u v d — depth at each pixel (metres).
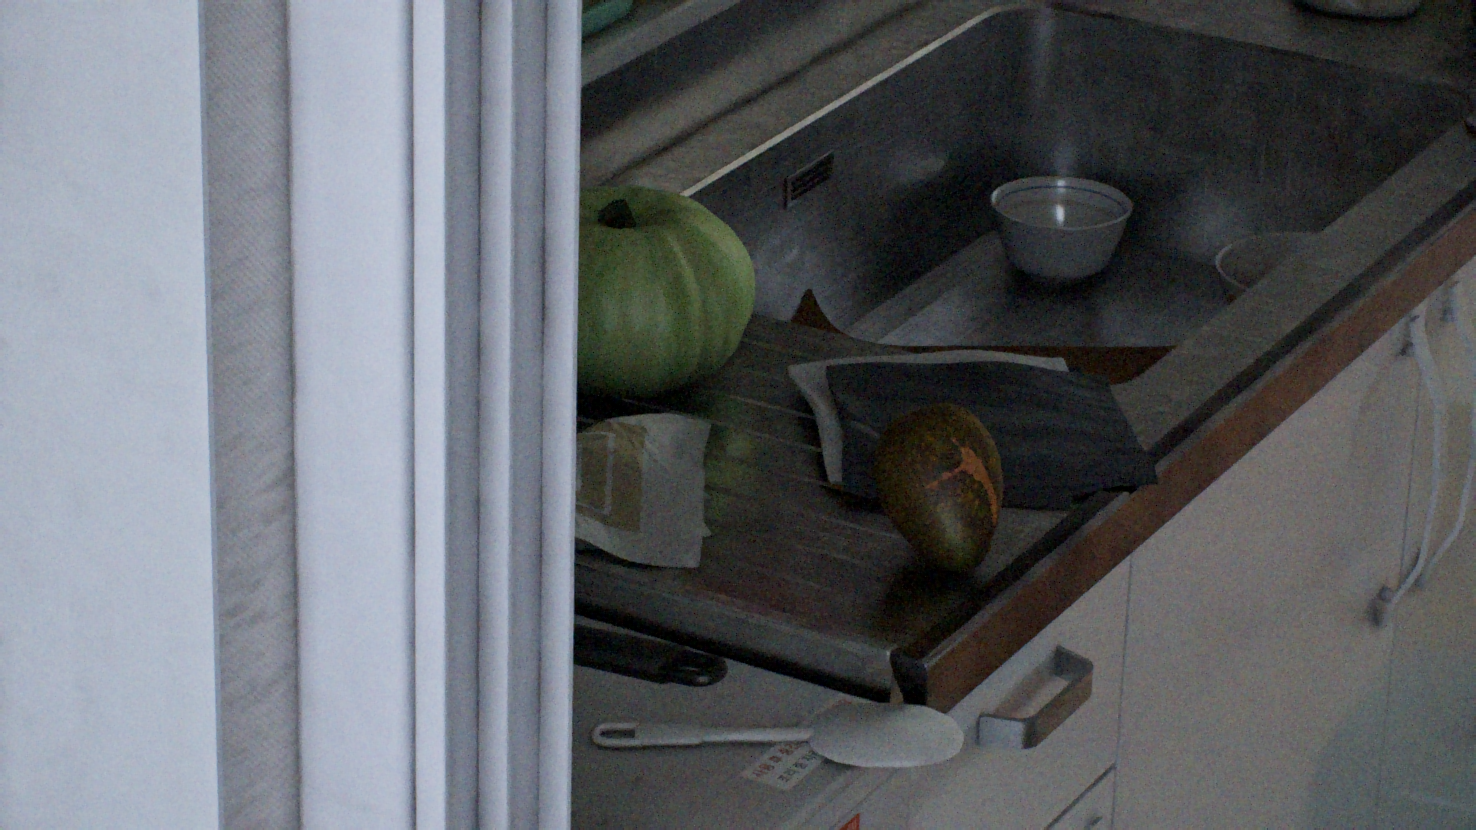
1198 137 3.357
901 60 3.254
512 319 1.407
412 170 1.355
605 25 2.976
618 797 2.267
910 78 3.266
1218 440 2.666
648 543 2.487
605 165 3.001
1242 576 2.805
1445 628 3.218
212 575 1.392
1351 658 3.040
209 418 1.370
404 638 1.419
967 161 3.384
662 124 3.059
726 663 2.195
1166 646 2.713
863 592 2.445
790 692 2.378
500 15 1.364
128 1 1.325
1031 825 2.583
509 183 1.386
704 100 3.106
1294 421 2.823
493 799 1.481
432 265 1.364
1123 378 3.195
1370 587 3.040
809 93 3.183
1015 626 2.451
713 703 2.364
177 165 1.338
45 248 1.378
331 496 1.412
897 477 2.450
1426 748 3.246
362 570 1.417
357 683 1.435
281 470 1.413
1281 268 2.899
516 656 1.487
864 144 3.222
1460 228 2.983
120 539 1.407
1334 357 2.817
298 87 1.359
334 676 1.439
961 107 3.355
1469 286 3.079
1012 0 3.386
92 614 1.425
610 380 2.637
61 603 1.430
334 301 1.382
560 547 1.478
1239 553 2.790
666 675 2.189
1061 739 2.594
